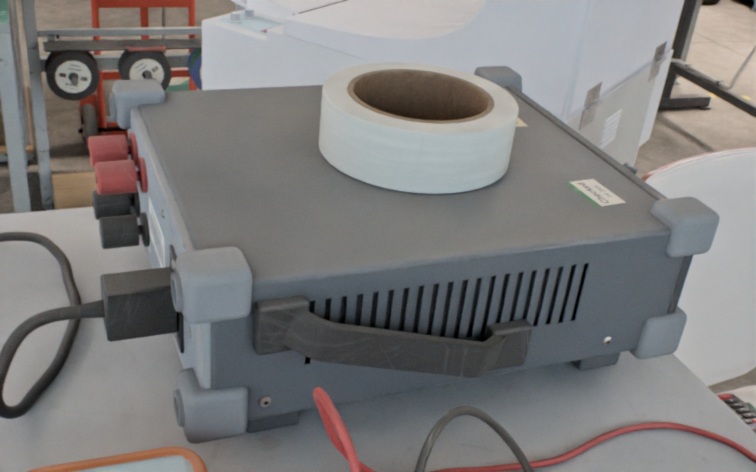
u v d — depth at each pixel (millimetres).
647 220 473
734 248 1541
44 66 2637
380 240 426
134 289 417
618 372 526
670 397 510
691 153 3853
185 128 519
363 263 406
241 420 416
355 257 410
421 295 437
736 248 1544
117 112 545
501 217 459
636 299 484
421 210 458
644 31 1821
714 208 1471
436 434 310
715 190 1455
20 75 3018
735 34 5689
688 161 1425
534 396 498
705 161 1438
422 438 460
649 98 2050
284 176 476
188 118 532
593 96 1680
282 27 1933
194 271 372
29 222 610
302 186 468
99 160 523
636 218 474
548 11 1539
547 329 469
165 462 384
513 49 1603
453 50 1673
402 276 414
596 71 1648
